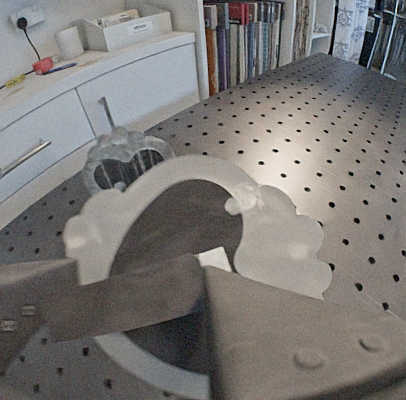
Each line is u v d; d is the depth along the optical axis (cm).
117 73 52.2
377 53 259.7
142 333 9.9
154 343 9.7
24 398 17.2
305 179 38.2
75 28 53.4
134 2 67.4
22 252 32.5
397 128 48.1
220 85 86.7
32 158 47.5
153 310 8.2
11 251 33.6
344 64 83.2
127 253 11.3
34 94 39.8
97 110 54.3
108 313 7.3
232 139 47.0
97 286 7.6
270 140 46.0
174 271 9.5
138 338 9.8
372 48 198.4
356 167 39.2
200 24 56.9
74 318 6.6
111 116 54.2
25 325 5.2
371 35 188.2
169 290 9.0
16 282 5.3
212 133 49.0
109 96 54.5
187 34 58.6
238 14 70.5
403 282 23.8
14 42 51.9
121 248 11.4
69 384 19.6
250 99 58.9
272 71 73.7
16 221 37.3
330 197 35.1
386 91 64.6
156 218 11.9
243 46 80.9
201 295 9.6
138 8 66.0
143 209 12.1
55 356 21.8
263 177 39.2
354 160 40.5
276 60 98.9
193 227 11.7
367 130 47.4
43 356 21.6
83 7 61.6
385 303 23.0
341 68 78.7
